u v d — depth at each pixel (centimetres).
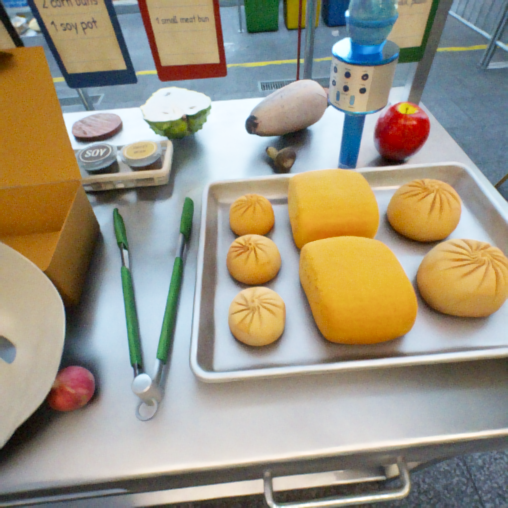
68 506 85.5
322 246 31.1
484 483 95.9
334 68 37.8
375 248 30.9
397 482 96.7
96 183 47.0
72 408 26.9
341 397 28.4
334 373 29.7
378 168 44.4
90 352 31.9
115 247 40.7
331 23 361.7
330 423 27.1
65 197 39.4
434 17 46.2
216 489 86.7
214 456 25.8
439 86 261.7
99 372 30.6
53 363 25.7
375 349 30.7
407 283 28.9
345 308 27.5
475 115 230.7
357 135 44.3
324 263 29.6
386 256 30.4
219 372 28.1
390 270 29.3
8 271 28.8
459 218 37.3
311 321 32.8
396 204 38.5
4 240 42.1
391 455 28.0
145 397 26.7
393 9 33.0
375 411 27.5
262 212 39.0
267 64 303.7
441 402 27.8
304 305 34.1
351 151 46.2
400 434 26.4
